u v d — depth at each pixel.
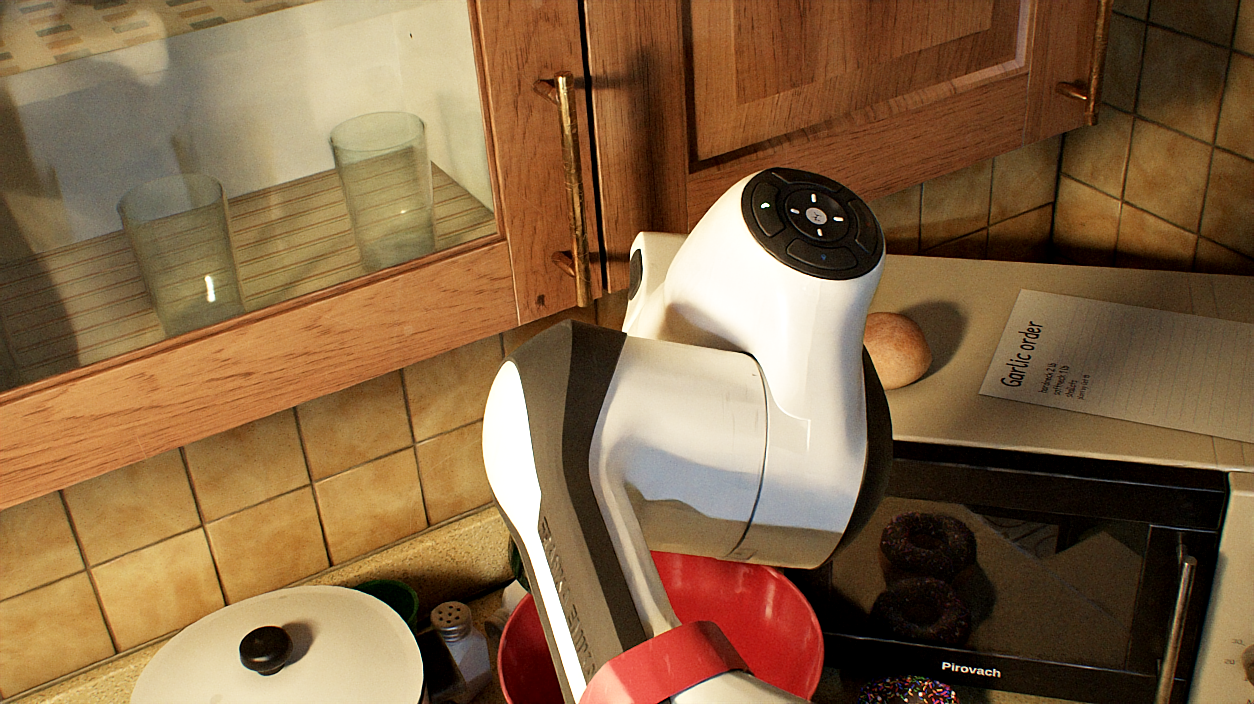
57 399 0.839
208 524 1.330
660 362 0.607
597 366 0.592
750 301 0.624
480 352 1.402
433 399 1.398
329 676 1.123
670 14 0.939
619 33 0.925
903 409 1.262
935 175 1.136
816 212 0.627
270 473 1.339
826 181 0.643
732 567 1.315
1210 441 1.188
